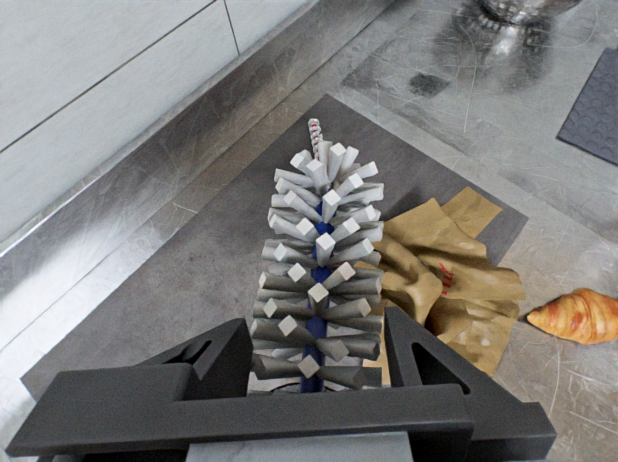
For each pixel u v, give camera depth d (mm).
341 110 584
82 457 69
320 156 162
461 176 525
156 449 66
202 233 501
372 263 156
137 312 458
